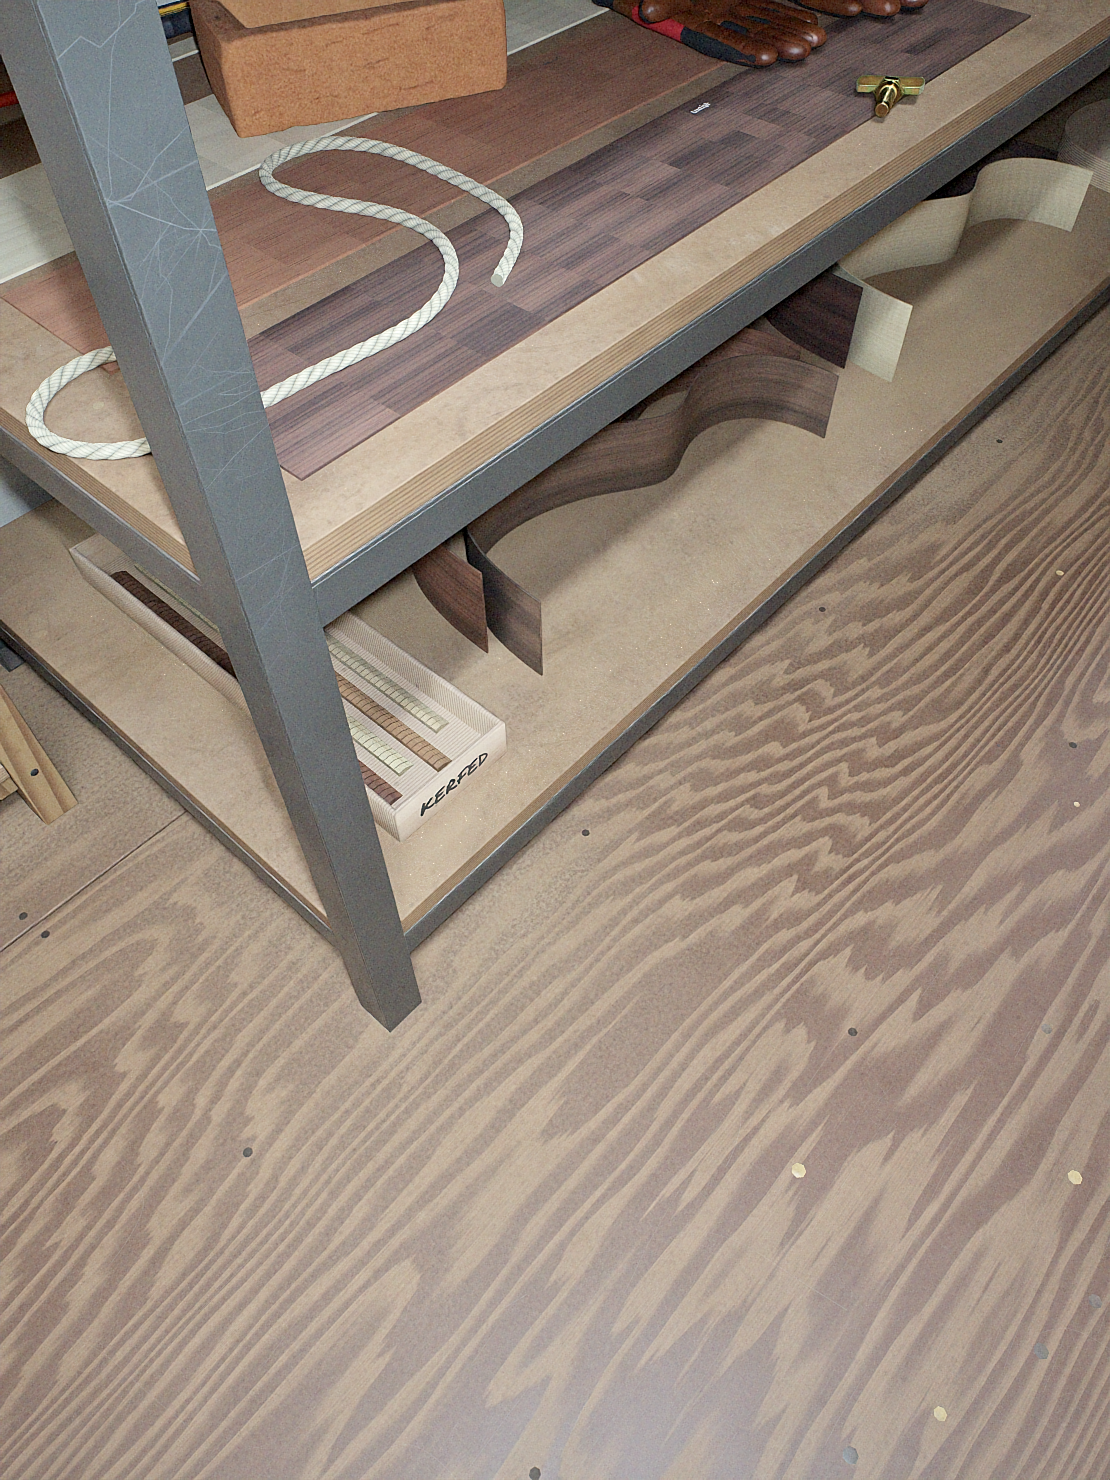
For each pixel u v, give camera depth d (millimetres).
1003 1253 797
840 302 1202
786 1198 823
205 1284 790
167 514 532
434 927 867
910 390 1225
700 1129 855
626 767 1075
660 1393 745
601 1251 801
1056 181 1412
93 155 339
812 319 1245
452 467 568
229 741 923
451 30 781
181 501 471
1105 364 1492
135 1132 858
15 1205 825
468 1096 873
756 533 1079
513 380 598
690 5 858
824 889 987
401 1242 806
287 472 551
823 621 1196
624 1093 873
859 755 1081
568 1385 748
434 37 780
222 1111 868
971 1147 844
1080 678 1141
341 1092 876
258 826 870
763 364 1141
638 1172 835
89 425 577
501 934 962
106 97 333
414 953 952
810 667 1154
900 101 815
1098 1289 782
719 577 1041
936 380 1236
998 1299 778
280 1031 909
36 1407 743
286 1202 824
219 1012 920
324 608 549
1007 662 1156
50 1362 760
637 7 885
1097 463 1360
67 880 1001
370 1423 736
